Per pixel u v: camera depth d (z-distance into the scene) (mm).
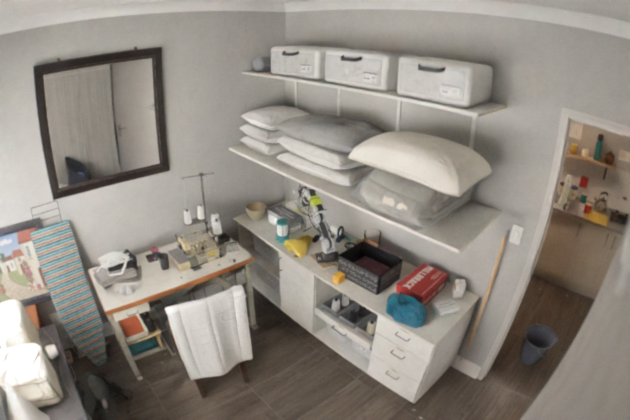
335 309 2668
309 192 2775
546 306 2986
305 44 3017
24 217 1976
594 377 339
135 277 2296
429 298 2199
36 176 2006
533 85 1735
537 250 1889
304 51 2442
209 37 2699
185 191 2903
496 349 2153
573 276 3070
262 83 3157
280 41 3163
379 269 2453
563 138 1653
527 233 1913
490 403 2034
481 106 1789
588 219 2861
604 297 634
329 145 2338
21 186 1930
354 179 2305
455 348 2286
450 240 1735
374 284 2303
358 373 2485
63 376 1381
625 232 679
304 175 2537
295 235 3049
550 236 3262
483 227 1845
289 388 2337
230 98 2981
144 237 2725
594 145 3130
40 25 1773
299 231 3114
